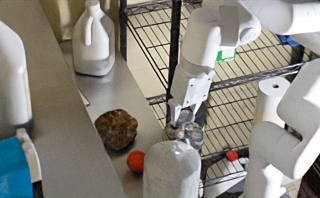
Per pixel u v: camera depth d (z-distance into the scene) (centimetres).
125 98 198.0
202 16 135.3
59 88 118.7
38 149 107.1
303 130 165.0
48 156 106.0
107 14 219.6
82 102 116.1
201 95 150.3
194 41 136.6
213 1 141.2
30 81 119.9
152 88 248.0
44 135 109.6
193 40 136.7
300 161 163.5
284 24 147.8
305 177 298.0
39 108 114.5
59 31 216.9
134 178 174.2
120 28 220.9
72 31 198.8
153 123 190.3
